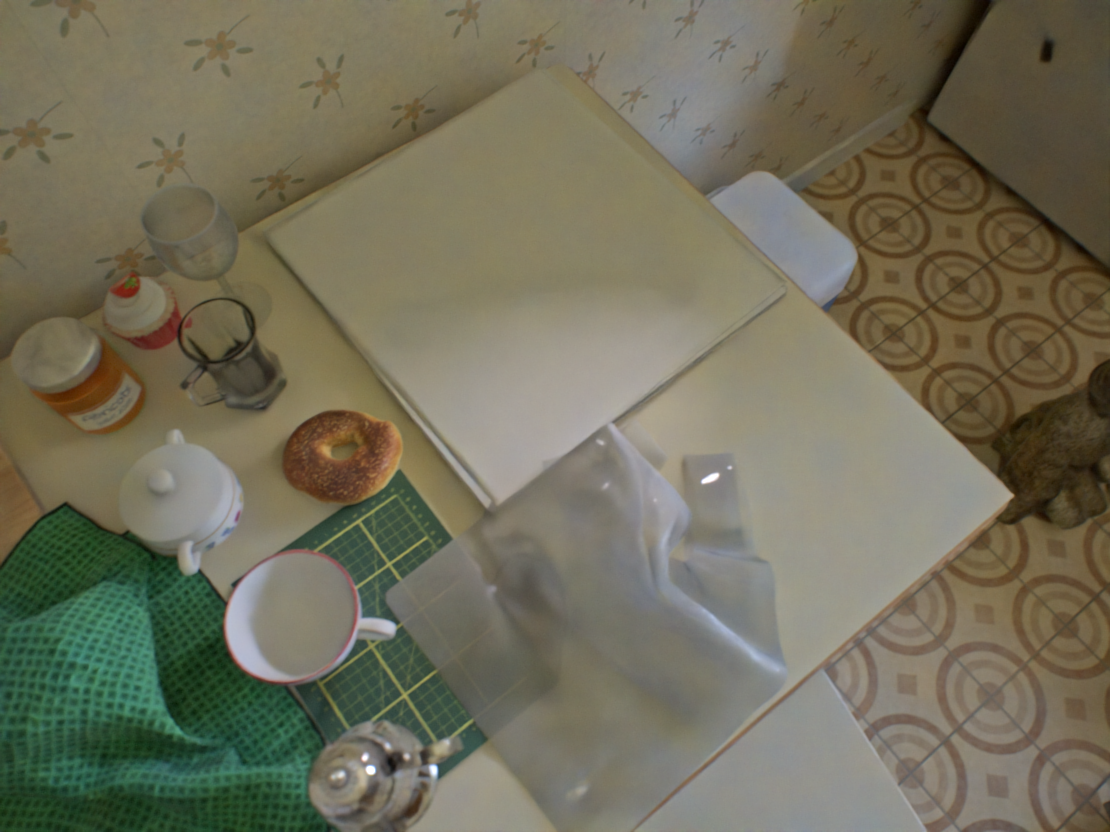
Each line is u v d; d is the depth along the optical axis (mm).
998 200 1851
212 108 785
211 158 827
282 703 670
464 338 799
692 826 896
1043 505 1479
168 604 703
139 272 879
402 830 565
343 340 818
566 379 781
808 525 740
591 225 859
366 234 851
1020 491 1487
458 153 899
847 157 1881
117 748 624
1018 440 1505
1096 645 1434
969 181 1874
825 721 943
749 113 1459
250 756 653
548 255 842
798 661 690
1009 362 1673
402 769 517
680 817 900
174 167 808
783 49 1365
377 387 796
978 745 1363
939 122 1866
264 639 672
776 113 1524
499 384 778
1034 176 1745
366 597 706
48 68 665
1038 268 1773
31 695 579
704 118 1374
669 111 1291
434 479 756
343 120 896
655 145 1342
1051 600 1467
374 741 540
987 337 1698
